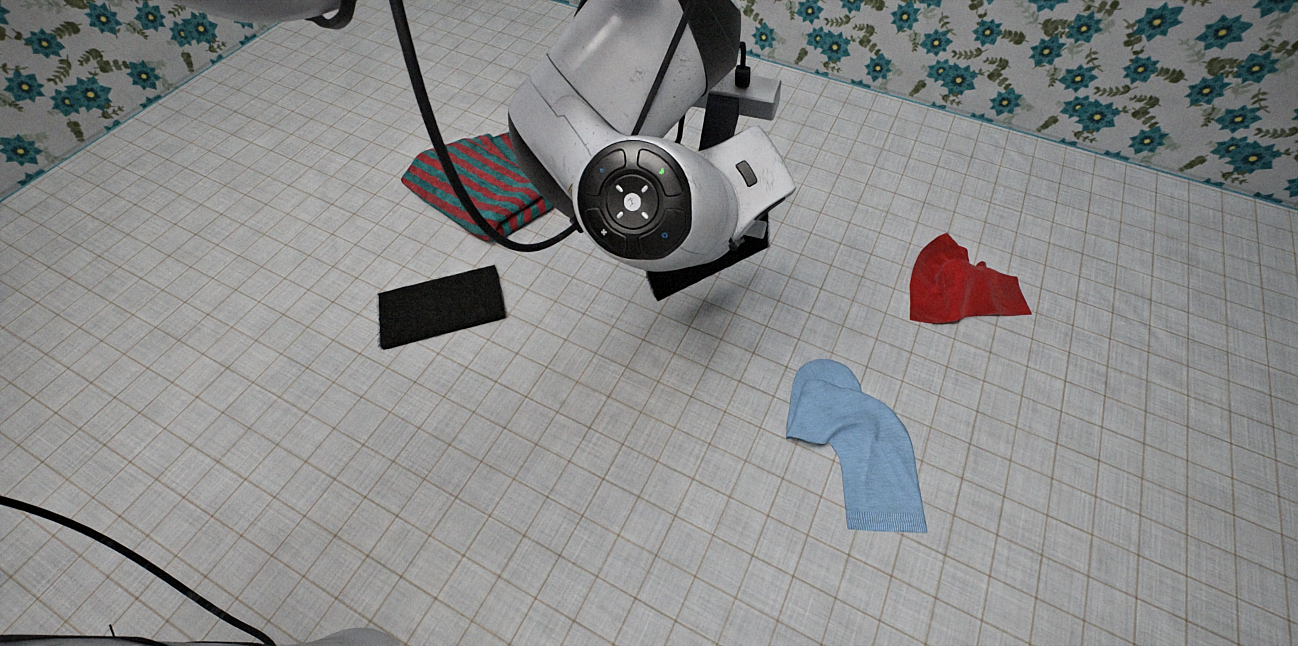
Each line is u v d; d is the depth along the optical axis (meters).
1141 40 0.746
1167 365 0.679
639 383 0.668
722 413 0.647
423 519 0.585
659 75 0.331
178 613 0.539
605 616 0.536
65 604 0.543
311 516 0.587
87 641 0.226
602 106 0.343
